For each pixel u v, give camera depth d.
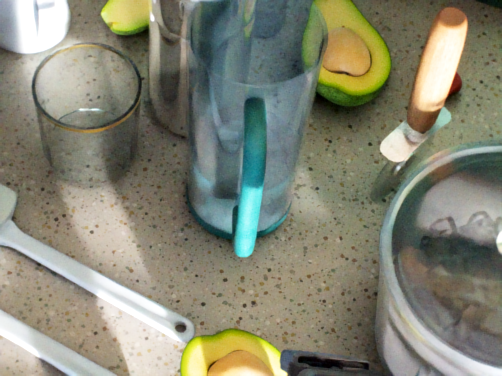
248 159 0.861
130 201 1.055
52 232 1.035
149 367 0.980
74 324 0.994
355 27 1.127
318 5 1.141
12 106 1.097
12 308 0.998
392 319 0.909
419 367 0.897
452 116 1.122
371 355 0.997
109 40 1.141
